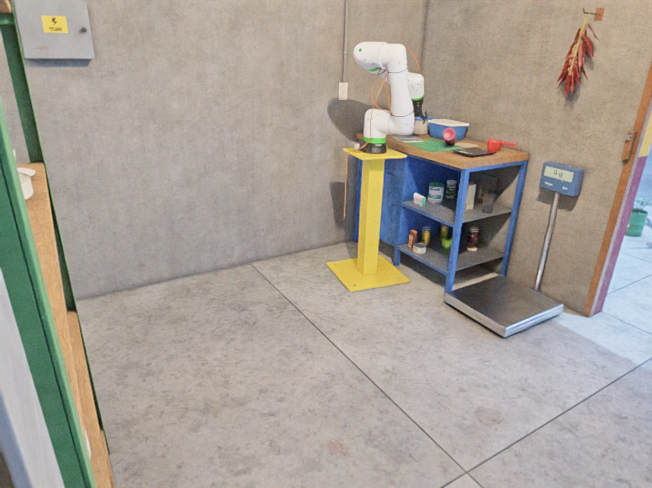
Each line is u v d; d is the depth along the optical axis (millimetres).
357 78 3194
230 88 2759
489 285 2849
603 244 2512
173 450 1722
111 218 2659
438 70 3305
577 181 2483
